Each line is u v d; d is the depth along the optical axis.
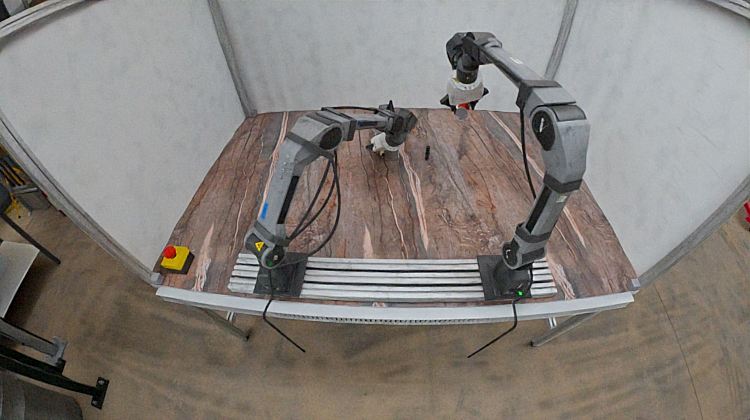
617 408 0.830
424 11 0.913
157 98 0.700
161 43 0.672
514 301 0.559
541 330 1.168
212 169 1.023
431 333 1.222
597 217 0.761
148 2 0.571
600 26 0.669
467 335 1.199
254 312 0.654
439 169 0.948
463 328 1.225
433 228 0.776
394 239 0.757
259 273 0.569
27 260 1.268
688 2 0.313
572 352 1.066
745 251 1.179
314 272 0.665
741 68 0.232
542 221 0.433
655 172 0.542
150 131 0.688
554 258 0.678
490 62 0.497
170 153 0.788
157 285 0.681
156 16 0.620
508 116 1.194
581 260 0.663
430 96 1.205
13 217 1.965
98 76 0.473
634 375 0.909
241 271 0.678
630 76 0.589
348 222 0.806
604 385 0.922
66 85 0.387
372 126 0.640
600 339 1.078
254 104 1.272
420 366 1.122
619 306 0.585
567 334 1.131
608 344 1.051
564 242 0.710
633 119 0.608
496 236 0.743
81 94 0.435
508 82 1.107
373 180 0.924
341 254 0.733
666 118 0.481
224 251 0.752
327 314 0.623
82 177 0.468
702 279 1.147
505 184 0.884
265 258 0.527
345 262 0.683
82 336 1.153
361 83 1.180
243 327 1.270
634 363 0.949
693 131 0.400
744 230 1.318
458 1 0.870
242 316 1.310
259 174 0.979
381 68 1.115
